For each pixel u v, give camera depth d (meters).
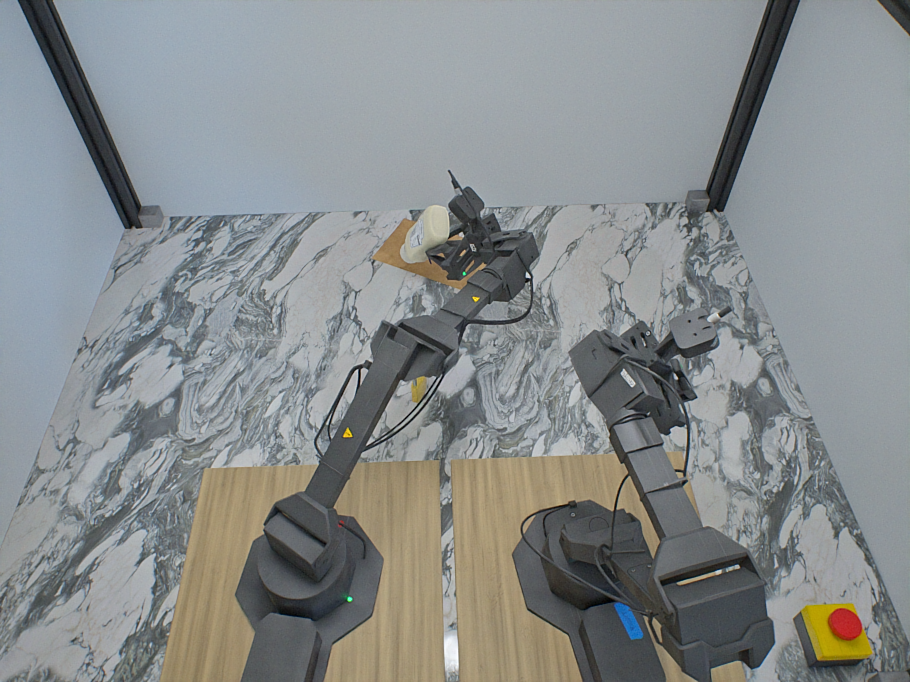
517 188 1.586
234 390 1.297
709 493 1.159
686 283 1.466
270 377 1.316
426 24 1.294
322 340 1.372
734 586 0.661
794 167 1.286
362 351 1.354
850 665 0.986
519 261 1.152
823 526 1.121
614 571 0.866
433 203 1.609
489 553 1.085
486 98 1.413
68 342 1.327
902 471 1.010
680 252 1.525
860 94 1.080
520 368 1.326
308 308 1.426
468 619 1.021
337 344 1.366
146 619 1.034
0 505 1.107
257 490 1.155
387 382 0.948
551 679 0.969
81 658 1.000
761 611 0.663
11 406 1.144
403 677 0.972
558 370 1.323
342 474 0.947
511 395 1.287
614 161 1.540
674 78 1.395
